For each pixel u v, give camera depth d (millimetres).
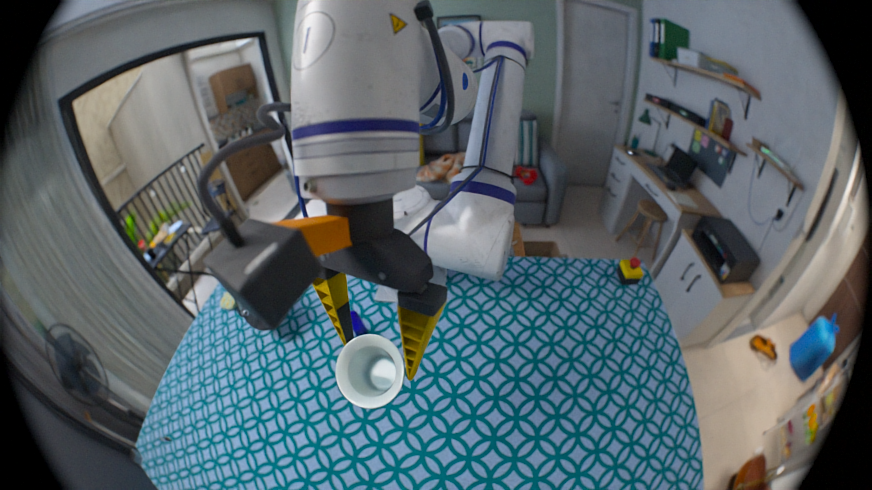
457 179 550
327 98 128
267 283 104
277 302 111
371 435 454
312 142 140
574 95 1989
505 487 340
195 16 815
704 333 895
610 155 2302
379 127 143
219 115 2865
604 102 1942
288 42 1881
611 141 2194
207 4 851
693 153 1133
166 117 1787
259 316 102
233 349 623
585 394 459
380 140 147
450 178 1934
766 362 570
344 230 178
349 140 140
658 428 330
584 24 1469
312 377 566
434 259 575
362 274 202
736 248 650
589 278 715
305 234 144
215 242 2341
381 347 273
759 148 441
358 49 119
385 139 148
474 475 371
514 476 355
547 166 1846
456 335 637
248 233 128
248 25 1389
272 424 457
